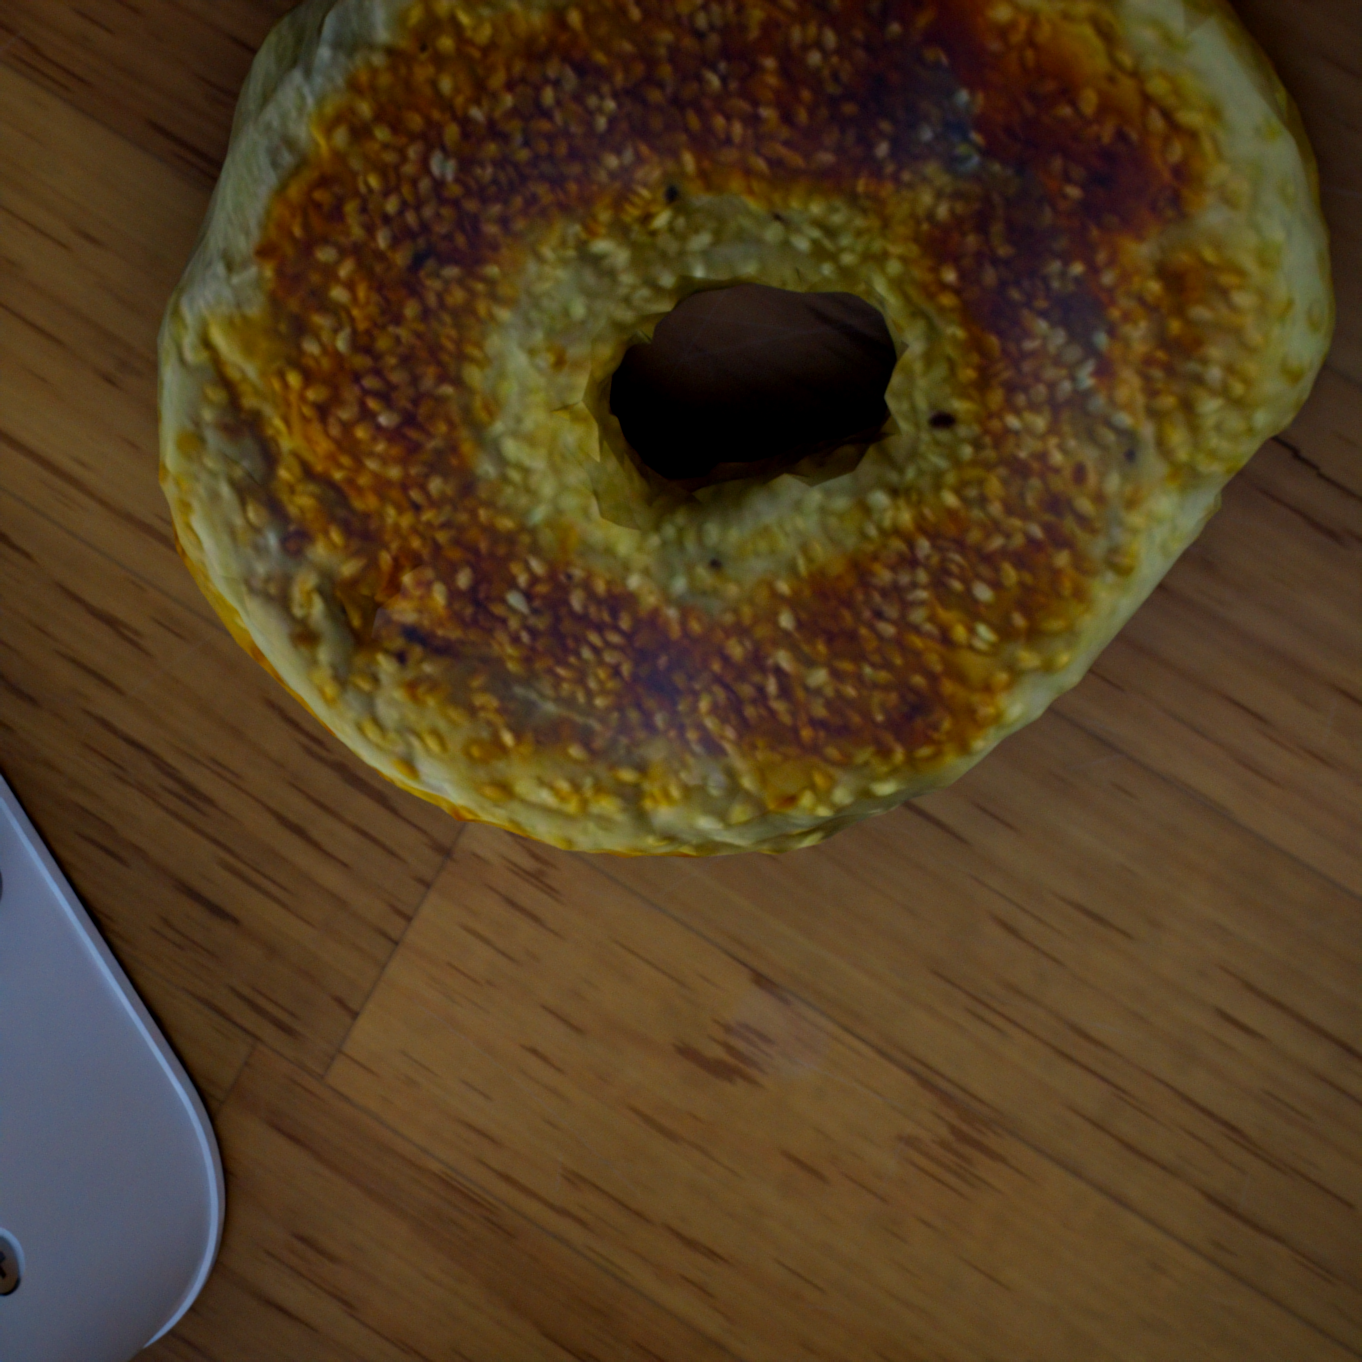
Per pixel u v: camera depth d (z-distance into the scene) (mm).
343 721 277
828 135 247
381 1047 325
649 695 268
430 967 319
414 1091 325
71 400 312
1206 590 275
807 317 280
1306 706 276
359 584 272
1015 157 244
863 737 265
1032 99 242
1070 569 255
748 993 306
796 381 283
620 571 266
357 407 265
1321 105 257
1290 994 286
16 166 305
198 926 328
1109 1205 300
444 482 266
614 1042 314
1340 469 267
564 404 265
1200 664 278
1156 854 286
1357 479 267
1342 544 269
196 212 299
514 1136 323
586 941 311
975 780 290
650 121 251
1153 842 285
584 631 268
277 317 265
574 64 251
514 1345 332
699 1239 319
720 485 267
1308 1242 293
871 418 281
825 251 253
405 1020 323
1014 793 289
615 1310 325
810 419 283
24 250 308
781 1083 309
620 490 268
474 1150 325
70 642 322
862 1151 308
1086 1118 298
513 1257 328
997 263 248
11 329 311
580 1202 322
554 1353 330
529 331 262
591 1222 323
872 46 244
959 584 258
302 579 274
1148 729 282
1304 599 272
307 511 271
